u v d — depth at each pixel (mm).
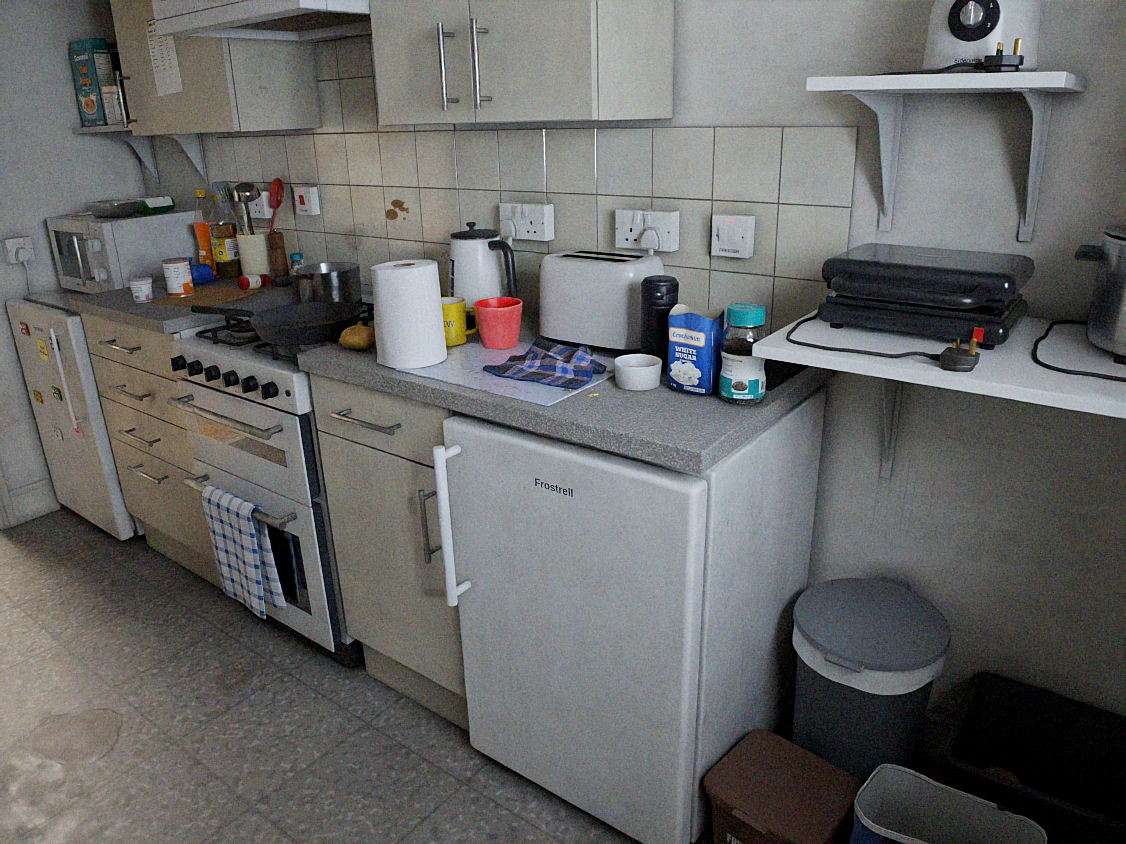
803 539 1731
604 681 1480
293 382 1808
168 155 2963
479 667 1703
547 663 1563
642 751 1475
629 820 1558
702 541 1290
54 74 2792
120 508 2733
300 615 2111
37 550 2792
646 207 1808
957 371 1117
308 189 2461
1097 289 1171
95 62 2687
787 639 1786
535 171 1962
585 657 1492
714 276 1757
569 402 1422
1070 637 1526
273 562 2049
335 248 2514
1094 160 1278
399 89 1752
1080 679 1536
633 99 1575
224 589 2174
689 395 1442
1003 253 1404
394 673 2050
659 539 1299
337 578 2024
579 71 1470
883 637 1504
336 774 1802
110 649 2248
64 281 2851
